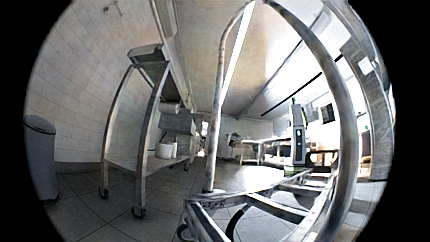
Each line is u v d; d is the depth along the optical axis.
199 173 1.751
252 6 0.934
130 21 0.593
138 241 0.181
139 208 0.341
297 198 0.621
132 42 0.817
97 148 0.648
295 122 1.580
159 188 0.816
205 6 1.114
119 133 0.994
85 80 0.416
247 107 4.820
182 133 1.486
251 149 6.361
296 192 0.333
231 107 5.656
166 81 0.780
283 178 1.455
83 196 0.217
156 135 2.065
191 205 0.239
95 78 0.522
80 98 0.410
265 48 1.881
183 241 0.264
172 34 1.407
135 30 0.755
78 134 0.422
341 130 0.057
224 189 1.052
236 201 0.331
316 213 0.108
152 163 0.655
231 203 0.322
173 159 1.087
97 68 0.505
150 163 0.639
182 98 1.054
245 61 2.469
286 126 5.299
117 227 0.196
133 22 0.645
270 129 6.707
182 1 0.980
